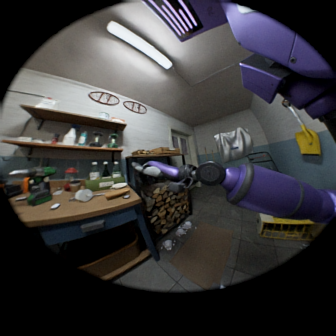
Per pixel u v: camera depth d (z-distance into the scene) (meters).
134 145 0.885
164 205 0.565
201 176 0.175
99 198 0.250
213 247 0.216
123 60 0.368
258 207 0.070
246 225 0.348
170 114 1.619
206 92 0.987
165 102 1.198
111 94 0.708
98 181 0.360
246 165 0.135
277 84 0.073
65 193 0.184
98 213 0.153
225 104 1.286
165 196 0.606
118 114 0.796
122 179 0.495
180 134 2.027
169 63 0.465
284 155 0.618
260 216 0.292
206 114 1.705
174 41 0.260
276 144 0.793
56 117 0.249
